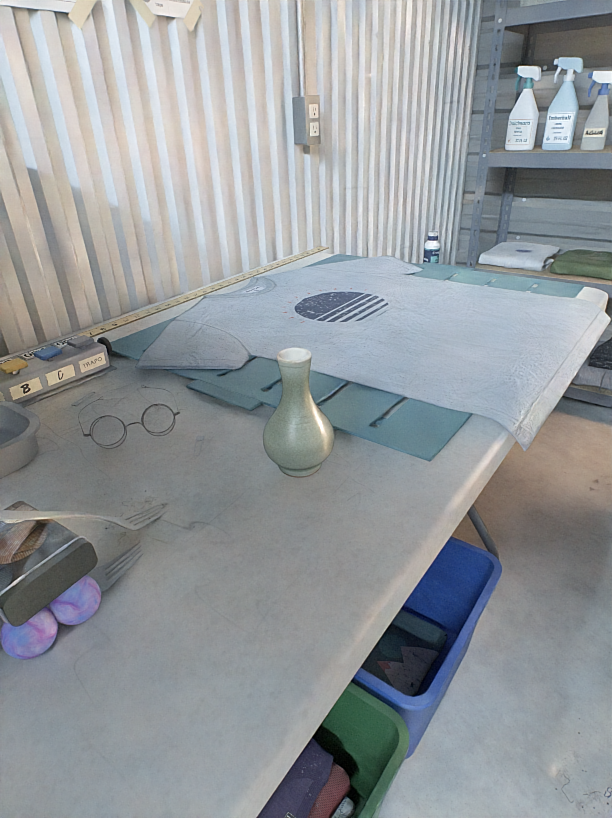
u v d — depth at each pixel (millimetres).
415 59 1678
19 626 353
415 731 908
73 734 321
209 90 1070
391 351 767
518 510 1563
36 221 878
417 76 1701
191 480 540
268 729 318
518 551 1420
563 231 2095
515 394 637
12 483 549
